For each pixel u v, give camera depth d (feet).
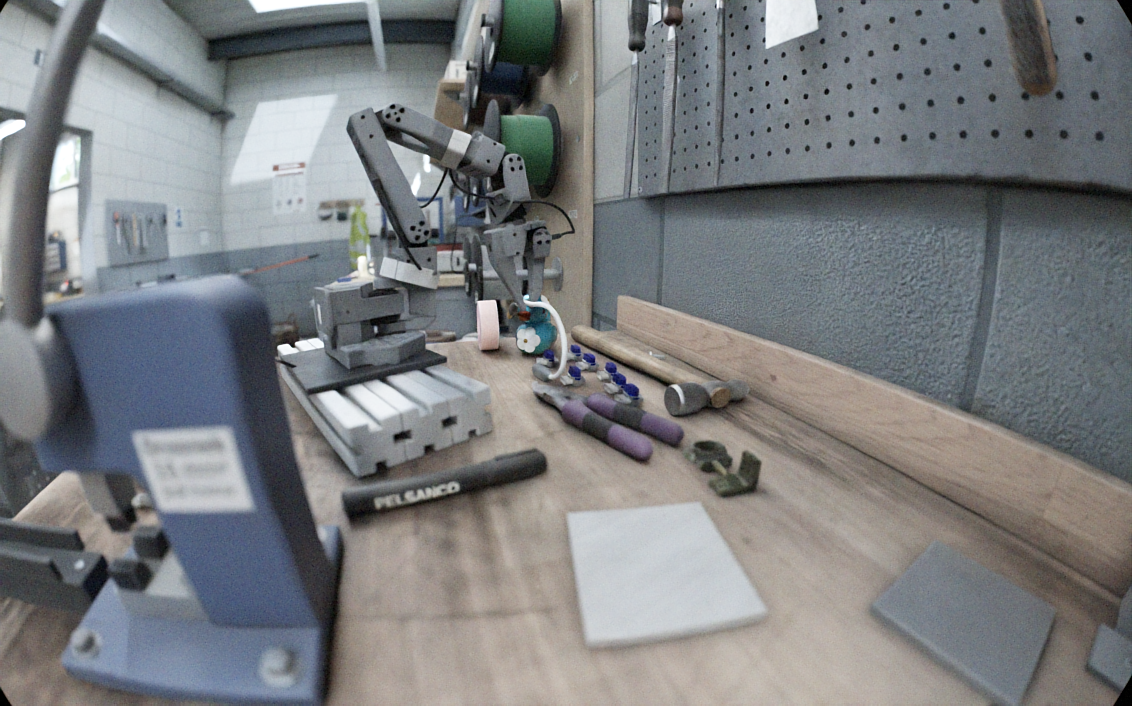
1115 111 0.244
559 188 3.062
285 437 0.466
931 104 0.649
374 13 8.613
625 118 2.164
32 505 0.479
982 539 0.548
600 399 1.225
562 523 0.764
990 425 0.624
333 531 0.641
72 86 0.183
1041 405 0.525
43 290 0.226
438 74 14.057
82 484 0.318
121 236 6.712
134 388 0.302
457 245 8.251
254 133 12.315
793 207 1.200
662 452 1.031
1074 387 0.449
